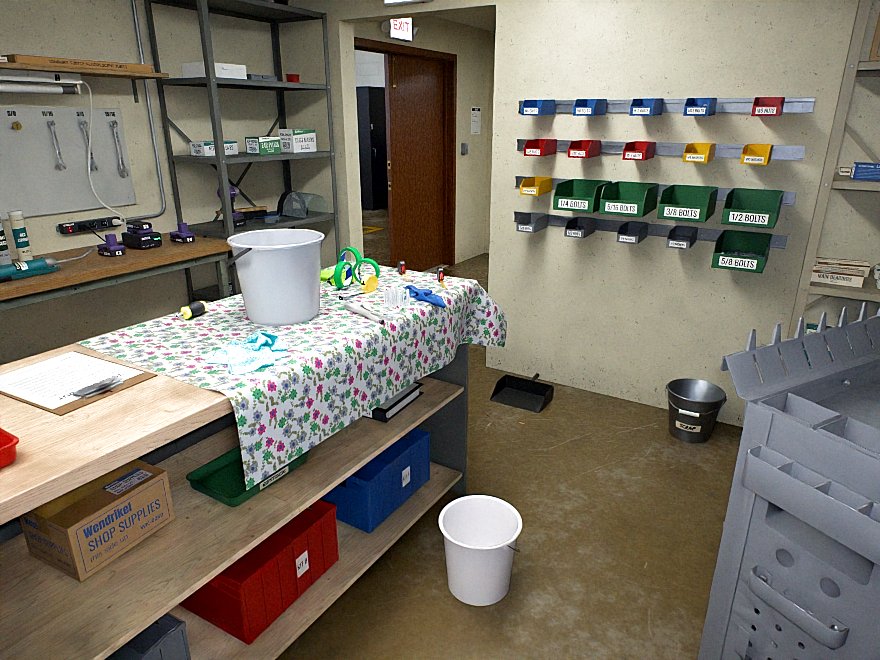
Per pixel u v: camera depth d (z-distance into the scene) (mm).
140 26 3163
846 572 1123
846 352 1308
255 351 1454
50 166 2896
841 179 2242
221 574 1630
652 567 2136
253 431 1357
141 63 3186
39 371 1413
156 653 1418
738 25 2615
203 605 1731
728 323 2997
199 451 1891
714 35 2673
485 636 1849
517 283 3558
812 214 2674
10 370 1430
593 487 2596
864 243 2605
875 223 2564
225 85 3628
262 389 1371
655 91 2865
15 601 1304
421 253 6087
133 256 2905
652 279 3132
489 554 1871
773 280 2834
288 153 3665
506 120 3300
